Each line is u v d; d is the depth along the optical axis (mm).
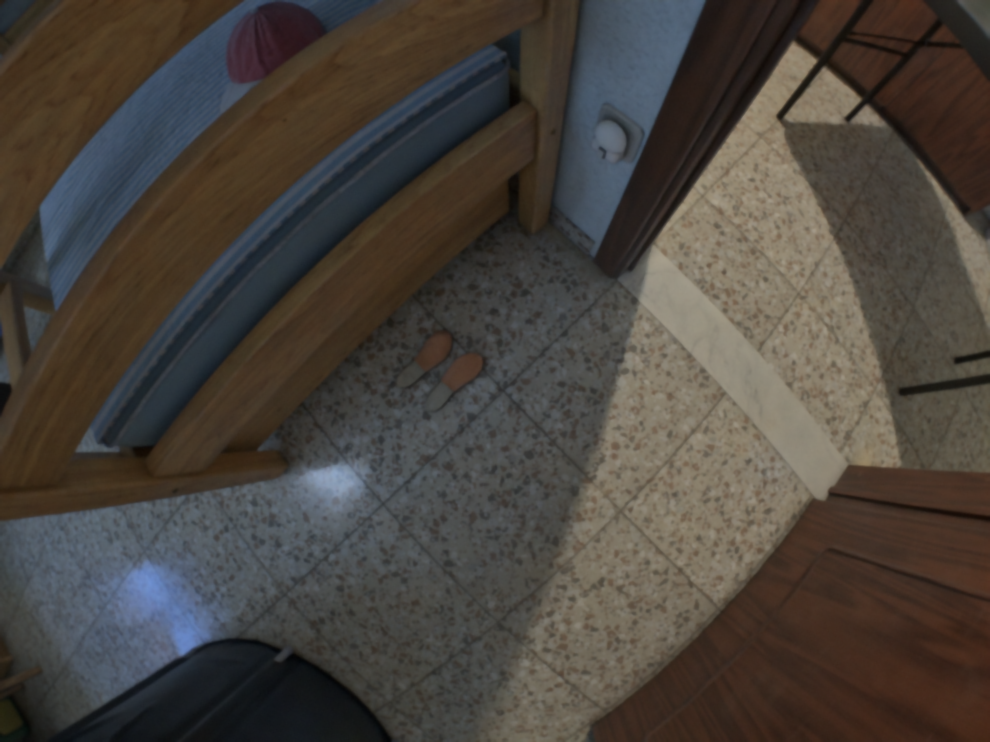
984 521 361
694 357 901
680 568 813
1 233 129
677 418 877
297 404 844
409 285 845
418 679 778
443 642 796
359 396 906
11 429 203
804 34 1052
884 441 840
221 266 427
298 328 532
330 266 505
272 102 250
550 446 875
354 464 878
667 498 845
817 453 846
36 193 139
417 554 838
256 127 257
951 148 845
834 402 867
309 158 327
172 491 510
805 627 541
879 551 520
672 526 832
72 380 251
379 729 735
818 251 945
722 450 859
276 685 652
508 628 801
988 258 935
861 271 932
